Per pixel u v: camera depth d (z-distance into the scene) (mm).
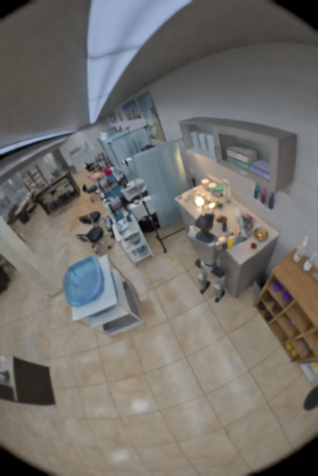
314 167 595
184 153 2296
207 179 2088
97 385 1417
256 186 1207
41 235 4835
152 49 496
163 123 2318
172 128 2158
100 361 1677
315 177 621
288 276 919
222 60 658
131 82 1314
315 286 750
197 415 906
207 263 1334
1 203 7029
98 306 1422
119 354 1707
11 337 2212
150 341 1744
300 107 446
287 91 448
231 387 1041
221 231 1447
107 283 1587
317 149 507
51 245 4104
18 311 2717
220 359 1330
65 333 2103
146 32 241
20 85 292
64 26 107
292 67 279
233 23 165
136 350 1701
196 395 1105
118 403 1197
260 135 687
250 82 637
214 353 1406
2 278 3413
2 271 3756
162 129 2477
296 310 905
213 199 1796
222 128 953
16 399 688
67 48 234
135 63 689
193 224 1951
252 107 791
